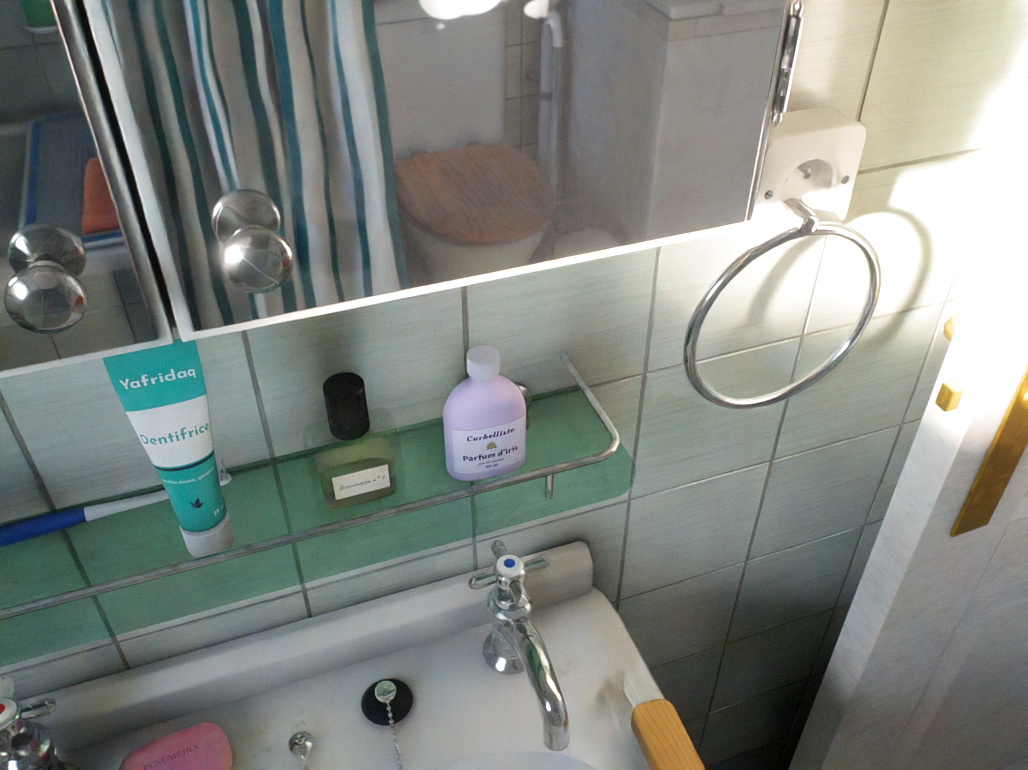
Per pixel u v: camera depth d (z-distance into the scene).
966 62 0.673
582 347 0.716
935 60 0.662
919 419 0.940
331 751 0.755
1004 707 1.164
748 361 0.793
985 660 1.037
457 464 0.632
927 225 0.766
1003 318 0.646
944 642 0.948
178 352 0.509
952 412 0.714
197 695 0.772
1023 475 0.788
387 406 0.685
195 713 0.782
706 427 0.828
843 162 0.643
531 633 0.743
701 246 0.695
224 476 0.643
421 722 0.775
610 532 0.876
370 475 0.599
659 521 0.892
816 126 0.625
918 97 0.678
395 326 0.643
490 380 0.598
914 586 0.840
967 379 0.691
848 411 0.887
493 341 0.682
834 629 1.162
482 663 0.817
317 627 0.793
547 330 0.694
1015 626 1.008
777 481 0.919
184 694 0.766
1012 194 0.614
